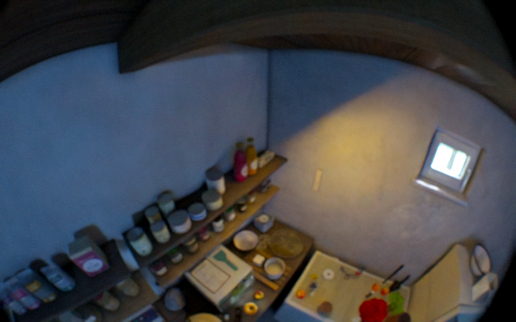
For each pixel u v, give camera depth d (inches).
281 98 48.05
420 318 14.30
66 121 14.93
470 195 16.27
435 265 24.95
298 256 51.76
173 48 9.52
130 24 11.96
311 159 49.01
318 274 44.72
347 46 26.21
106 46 15.96
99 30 10.52
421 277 29.04
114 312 18.49
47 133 12.76
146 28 9.96
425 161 27.44
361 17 3.16
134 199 27.16
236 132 44.39
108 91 18.92
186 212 29.55
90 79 16.07
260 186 59.72
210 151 39.27
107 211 23.06
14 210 7.94
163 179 31.36
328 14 3.66
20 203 9.19
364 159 38.08
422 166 28.92
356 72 31.82
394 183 33.76
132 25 11.67
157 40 9.41
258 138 53.27
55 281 9.99
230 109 40.15
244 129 46.58
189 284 42.57
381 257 40.87
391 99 28.53
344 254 51.52
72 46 10.86
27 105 8.96
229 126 41.69
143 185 28.12
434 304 13.05
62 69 12.02
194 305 36.37
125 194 25.50
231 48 34.01
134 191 26.86
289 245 56.21
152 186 29.73
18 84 6.63
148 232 27.06
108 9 7.43
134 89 22.08
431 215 26.70
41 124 11.65
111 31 12.23
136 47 12.23
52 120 13.04
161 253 23.65
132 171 25.76
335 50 32.76
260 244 57.46
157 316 29.54
